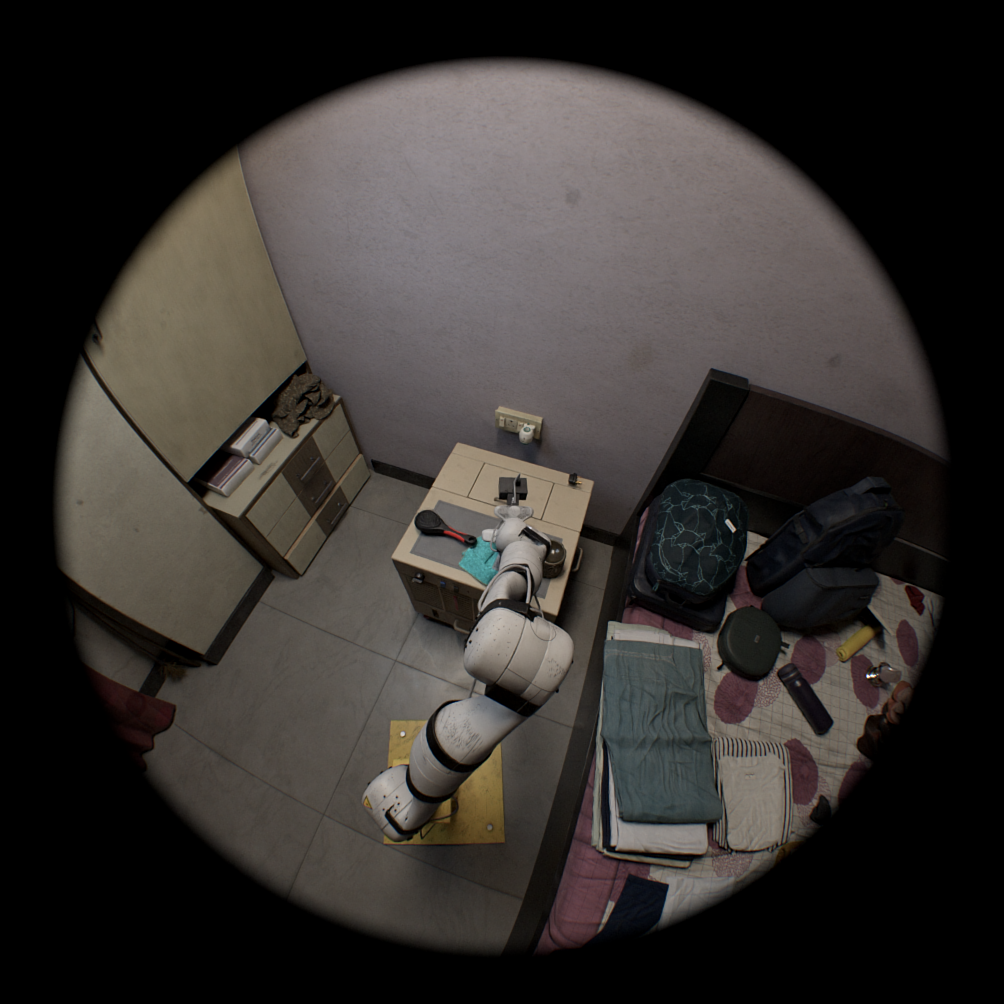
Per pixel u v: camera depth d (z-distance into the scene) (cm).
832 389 95.8
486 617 41.5
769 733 99.8
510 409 143.0
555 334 113.8
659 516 117.0
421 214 97.4
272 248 118.9
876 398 92.1
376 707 145.8
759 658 106.0
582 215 86.1
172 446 109.1
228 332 115.8
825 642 114.7
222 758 130.7
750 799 87.9
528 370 127.2
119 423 90.5
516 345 121.2
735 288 86.8
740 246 79.3
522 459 163.0
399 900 109.8
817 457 106.0
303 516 165.2
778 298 84.6
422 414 161.8
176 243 87.4
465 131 78.3
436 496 134.3
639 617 119.4
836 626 117.7
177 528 118.7
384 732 140.9
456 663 156.5
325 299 130.1
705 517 107.9
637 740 91.0
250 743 134.9
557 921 77.0
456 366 135.8
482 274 106.2
